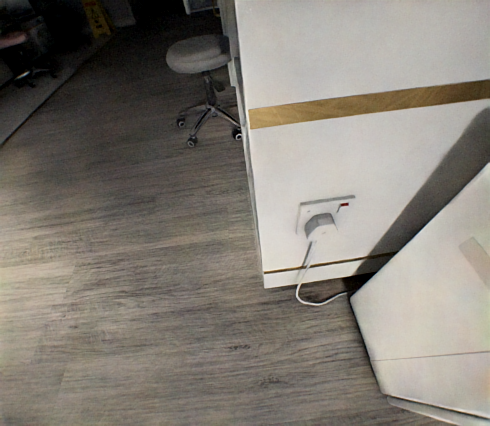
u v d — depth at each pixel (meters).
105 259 0.871
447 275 0.296
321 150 0.257
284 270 0.550
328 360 0.592
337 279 0.725
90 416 0.568
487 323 0.246
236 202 0.975
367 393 0.538
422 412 0.381
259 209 0.338
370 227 0.419
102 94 1.929
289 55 0.174
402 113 0.225
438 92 0.208
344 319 0.650
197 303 0.729
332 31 0.162
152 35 3.087
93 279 0.823
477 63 0.188
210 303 0.725
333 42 0.168
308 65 0.181
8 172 1.347
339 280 0.722
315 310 0.676
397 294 0.419
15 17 2.793
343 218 0.366
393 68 0.188
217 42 0.976
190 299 0.740
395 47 0.174
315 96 0.203
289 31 0.160
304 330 0.646
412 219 0.411
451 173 0.312
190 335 0.671
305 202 0.332
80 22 3.694
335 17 0.155
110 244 0.914
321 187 0.310
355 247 0.486
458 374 0.294
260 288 0.738
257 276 0.764
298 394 0.555
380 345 0.506
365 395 0.536
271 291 0.727
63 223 1.018
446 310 0.304
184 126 1.410
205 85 1.154
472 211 0.249
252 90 0.194
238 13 0.149
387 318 0.464
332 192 0.321
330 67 0.183
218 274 0.784
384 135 0.246
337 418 0.516
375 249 0.508
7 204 1.154
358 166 0.283
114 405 0.579
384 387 0.507
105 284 0.805
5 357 0.680
